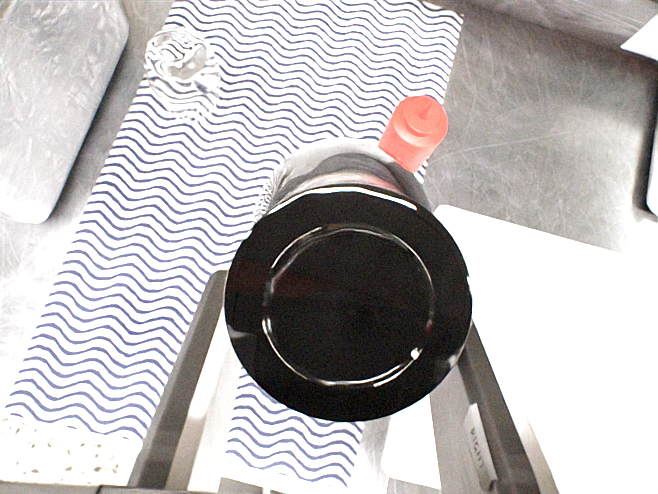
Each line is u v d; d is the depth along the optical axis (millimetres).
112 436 527
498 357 98
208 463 84
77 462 1300
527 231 622
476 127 660
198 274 574
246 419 548
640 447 582
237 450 540
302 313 94
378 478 553
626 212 661
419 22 683
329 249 92
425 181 635
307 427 554
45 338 540
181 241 580
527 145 664
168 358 551
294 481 541
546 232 641
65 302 550
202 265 577
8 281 549
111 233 572
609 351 602
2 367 530
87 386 535
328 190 90
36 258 557
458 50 682
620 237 652
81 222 570
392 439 550
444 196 634
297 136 625
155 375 545
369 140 636
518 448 79
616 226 655
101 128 598
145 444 74
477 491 82
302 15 663
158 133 604
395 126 471
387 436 558
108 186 583
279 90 635
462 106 665
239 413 548
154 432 74
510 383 92
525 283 607
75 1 470
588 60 705
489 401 88
